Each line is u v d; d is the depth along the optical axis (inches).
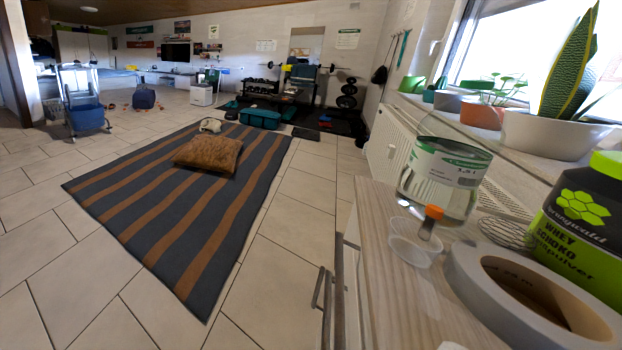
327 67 114.59
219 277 28.58
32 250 32.02
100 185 47.76
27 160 58.18
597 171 8.91
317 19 122.47
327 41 121.75
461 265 8.36
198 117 103.37
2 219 37.70
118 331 22.99
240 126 90.68
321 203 44.32
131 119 97.04
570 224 8.99
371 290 8.50
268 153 66.19
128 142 71.87
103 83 164.01
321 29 122.11
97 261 30.62
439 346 6.49
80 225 36.89
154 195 45.00
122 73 175.73
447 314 7.75
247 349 21.87
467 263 8.45
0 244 32.85
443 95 30.59
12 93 87.02
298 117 107.79
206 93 121.83
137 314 24.54
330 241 35.13
